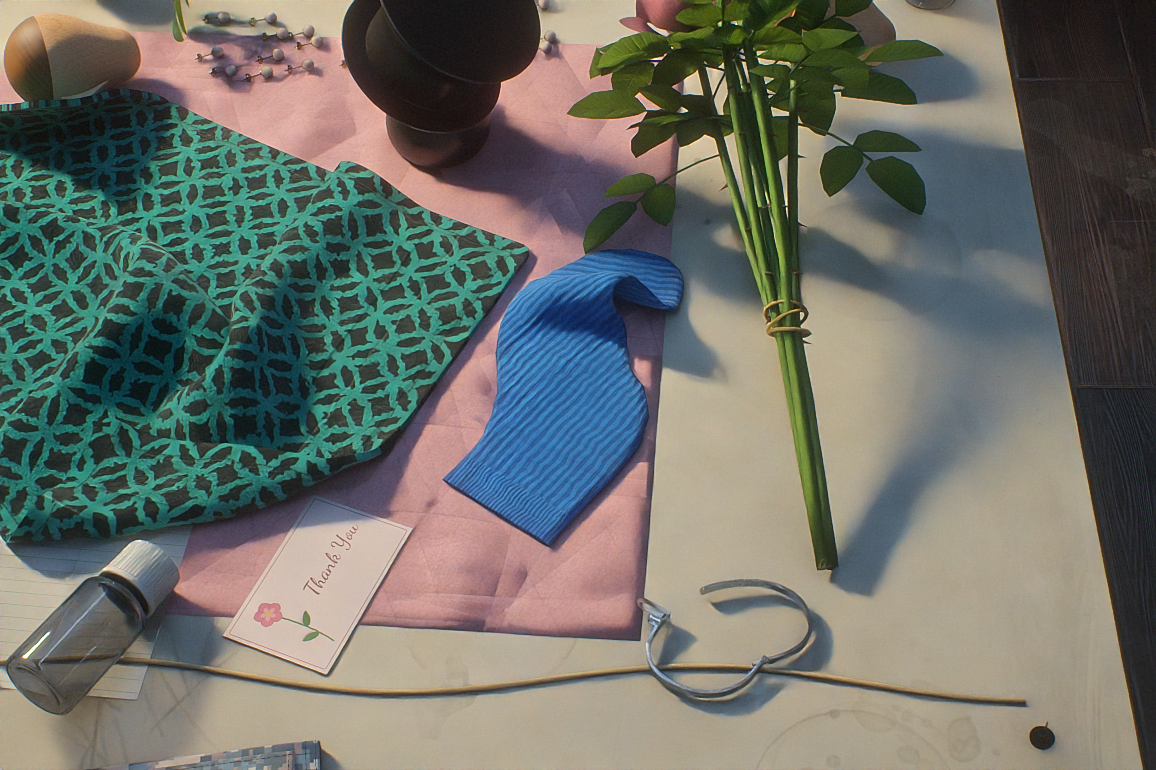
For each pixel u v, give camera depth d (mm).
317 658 802
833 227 973
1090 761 755
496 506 851
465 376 911
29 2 1135
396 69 951
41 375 917
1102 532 1889
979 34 1078
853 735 767
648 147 960
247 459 858
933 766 756
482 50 937
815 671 789
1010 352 908
